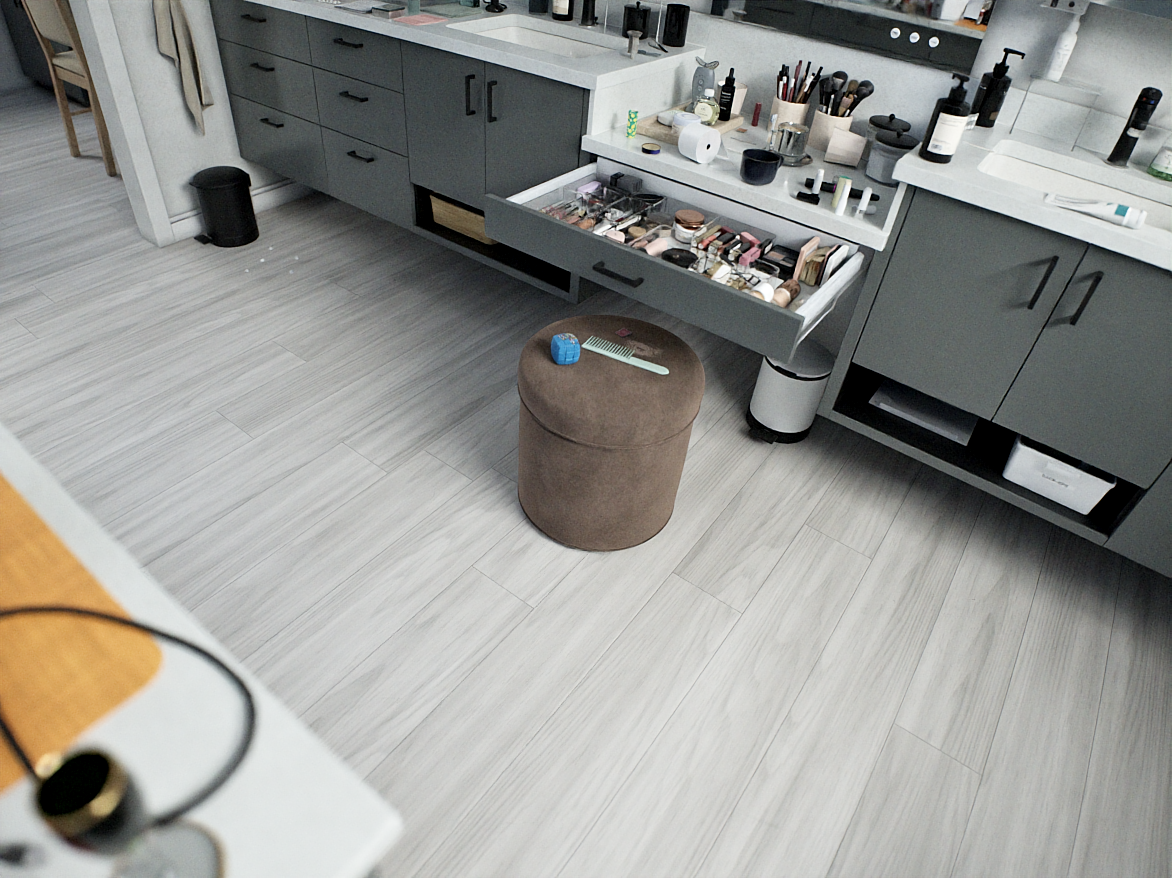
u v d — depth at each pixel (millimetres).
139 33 2362
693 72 2105
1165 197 1482
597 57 1859
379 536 1743
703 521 1864
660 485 1646
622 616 1621
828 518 1906
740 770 1366
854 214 1568
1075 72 1579
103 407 2022
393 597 1612
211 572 1621
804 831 1284
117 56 2328
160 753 479
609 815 1284
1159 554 1477
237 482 1842
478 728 1393
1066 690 1544
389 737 1364
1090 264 1298
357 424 2051
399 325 2458
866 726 1453
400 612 1583
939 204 1412
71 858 423
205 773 472
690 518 1869
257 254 2772
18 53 4082
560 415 1489
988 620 1681
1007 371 1493
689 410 1535
